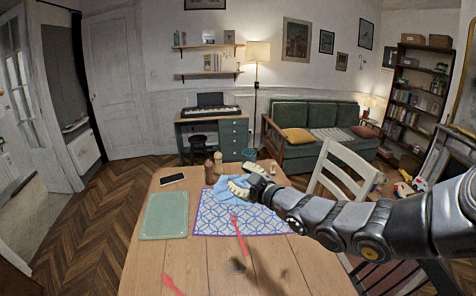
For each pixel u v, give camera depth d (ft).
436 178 4.511
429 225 0.222
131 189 6.108
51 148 4.337
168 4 5.558
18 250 2.321
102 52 5.635
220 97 7.628
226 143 7.527
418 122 6.099
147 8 5.432
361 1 6.344
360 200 2.380
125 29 5.600
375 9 6.623
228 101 8.089
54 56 3.804
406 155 6.935
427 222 0.229
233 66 7.363
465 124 3.099
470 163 2.867
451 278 0.637
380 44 7.664
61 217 4.171
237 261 1.714
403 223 0.288
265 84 8.006
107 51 5.709
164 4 5.520
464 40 2.384
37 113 3.612
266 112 8.694
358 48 7.743
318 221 0.580
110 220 4.611
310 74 8.112
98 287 2.615
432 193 0.250
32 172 5.789
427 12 3.898
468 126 2.972
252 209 2.443
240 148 7.768
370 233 0.368
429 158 4.742
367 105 8.831
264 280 1.503
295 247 1.851
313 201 0.695
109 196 5.604
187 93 7.553
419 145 6.134
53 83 4.014
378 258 0.343
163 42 6.296
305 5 6.401
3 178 3.591
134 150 8.151
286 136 5.992
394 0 5.316
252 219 2.274
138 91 7.012
